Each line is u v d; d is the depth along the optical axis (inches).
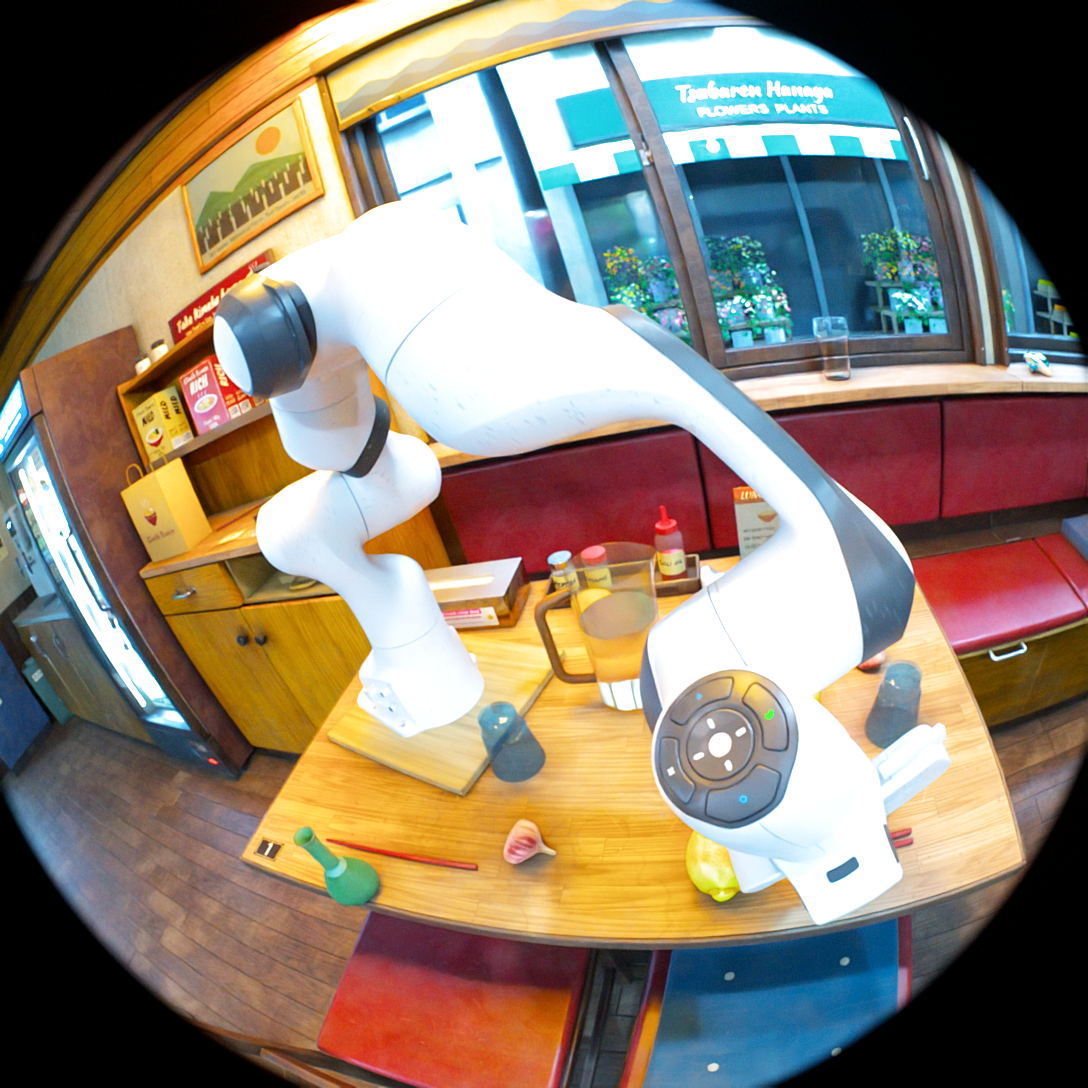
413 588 26.98
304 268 11.92
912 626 24.95
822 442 44.42
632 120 36.26
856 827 9.29
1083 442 32.73
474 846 22.05
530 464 52.73
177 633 60.11
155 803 65.46
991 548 41.18
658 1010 19.02
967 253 30.12
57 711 95.31
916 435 41.02
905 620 9.42
